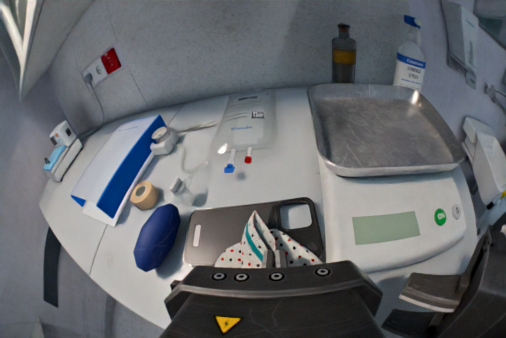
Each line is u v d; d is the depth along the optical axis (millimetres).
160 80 498
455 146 147
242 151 326
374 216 156
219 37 391
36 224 340
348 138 226
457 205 117
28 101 255
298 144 311
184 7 329
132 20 340
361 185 184
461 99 307
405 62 268
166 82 503
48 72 393
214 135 379
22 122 230
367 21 293
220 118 424
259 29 367
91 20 290
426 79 343
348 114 262
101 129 635
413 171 156
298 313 54
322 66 412
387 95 270
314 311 53
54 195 390
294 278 77
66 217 295
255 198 253
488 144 222
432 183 156
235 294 68
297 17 331
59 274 397
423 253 115
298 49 391
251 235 173
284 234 187
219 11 339
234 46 407
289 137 328
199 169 316
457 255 98
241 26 366
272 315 54
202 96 531
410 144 195
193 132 406
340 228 158
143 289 177
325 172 217
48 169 371
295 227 211
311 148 298
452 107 355
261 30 368
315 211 207
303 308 56
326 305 55
